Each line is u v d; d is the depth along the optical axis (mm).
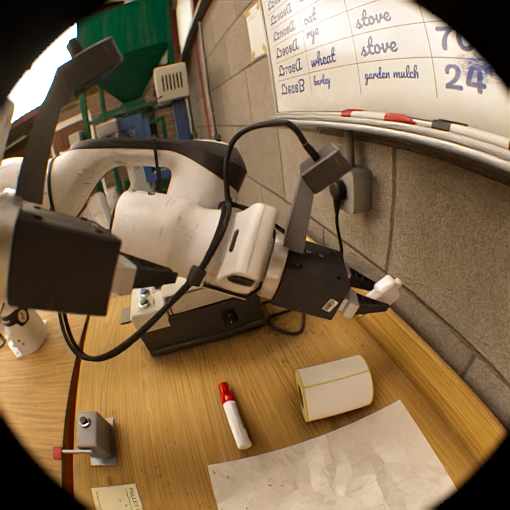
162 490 287
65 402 433
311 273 271
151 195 276
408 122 244
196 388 475
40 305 115
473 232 279
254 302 558
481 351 288
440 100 216
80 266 131
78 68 98
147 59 1760
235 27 793
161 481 303
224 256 261
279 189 943
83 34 1290
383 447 318
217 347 564
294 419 399
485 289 274
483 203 250
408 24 187
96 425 338
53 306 122
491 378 263
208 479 312
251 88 880
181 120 1411
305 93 488
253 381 480
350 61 325
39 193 117
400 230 434
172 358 545
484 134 154
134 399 452
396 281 308
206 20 1127
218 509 263
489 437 208
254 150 1075
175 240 260
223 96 1284
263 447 360
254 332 591
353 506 241
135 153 303
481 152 147
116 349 242
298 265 274
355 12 249
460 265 316
